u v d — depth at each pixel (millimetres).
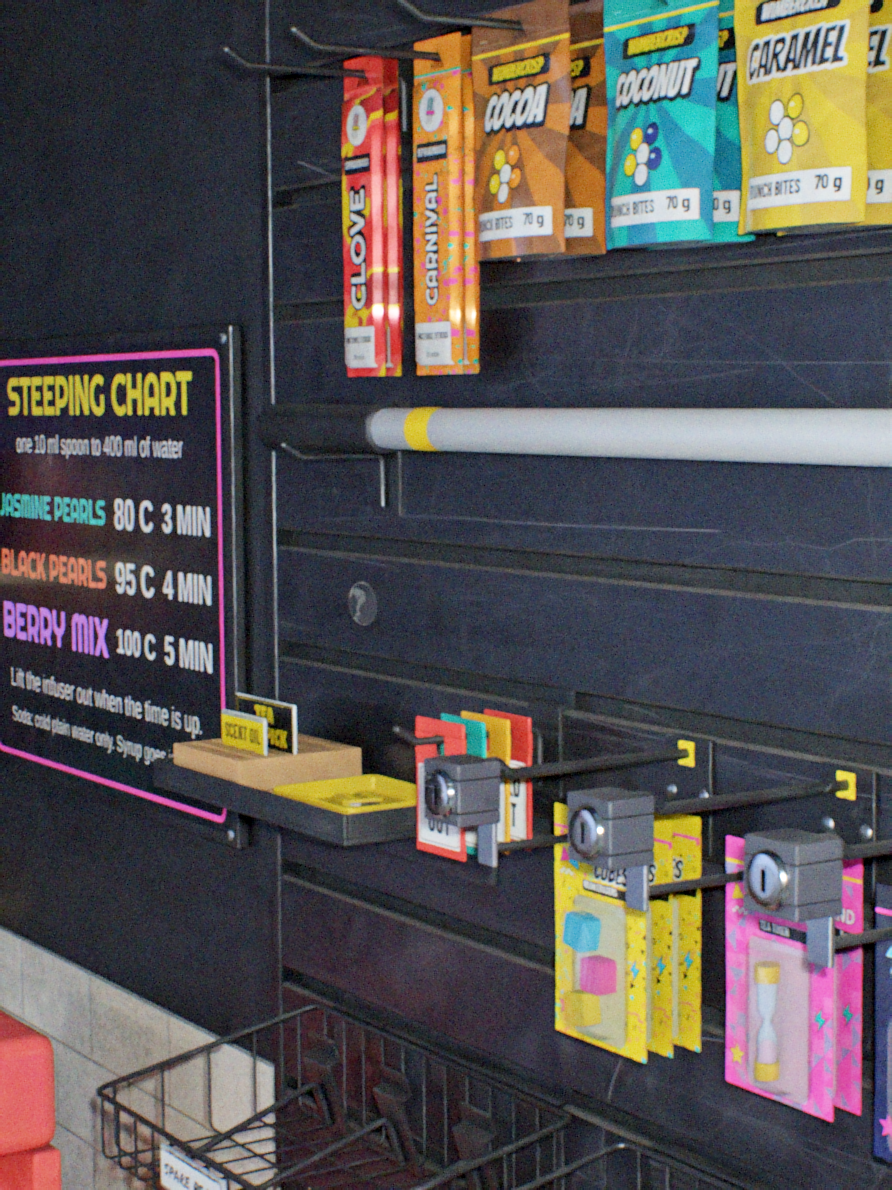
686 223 1066
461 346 1271
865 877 1056
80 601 1839
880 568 1041
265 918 1620
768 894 877
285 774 1400
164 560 1701
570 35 1176
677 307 1156
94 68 1790
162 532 1702
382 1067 1381
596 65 1160
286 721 1417
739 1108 1148
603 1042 1143
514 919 1313
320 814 1286
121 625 1774
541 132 1153
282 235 1504
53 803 1942
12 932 2029
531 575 1279
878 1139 973
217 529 1624
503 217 1172
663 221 1074
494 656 1316
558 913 1170
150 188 1716
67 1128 1934
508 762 1234
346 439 1364
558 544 1255
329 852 1495
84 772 1851
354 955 1474
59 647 1881
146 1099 1792
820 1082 1027
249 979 1647
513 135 1170
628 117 1098
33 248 1914
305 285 1481
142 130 1722
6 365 1946
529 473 1276
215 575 1631
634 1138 1227
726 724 1165
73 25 1820
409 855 1401
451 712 1358
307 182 1472
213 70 1618
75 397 1825
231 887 1663
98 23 1779
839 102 966
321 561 1483
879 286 1031
